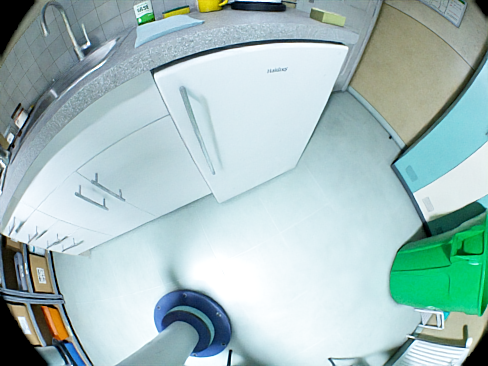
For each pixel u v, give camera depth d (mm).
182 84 268
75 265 637
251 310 709
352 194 1041
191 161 553
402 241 870
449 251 352
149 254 808
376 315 631
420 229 901
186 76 258
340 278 789
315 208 991
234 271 812
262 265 833
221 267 818
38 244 248
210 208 969
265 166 810
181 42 194
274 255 861
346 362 466
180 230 896
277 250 874
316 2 591
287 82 396
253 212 970
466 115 323
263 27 230
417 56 646
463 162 434
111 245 791
